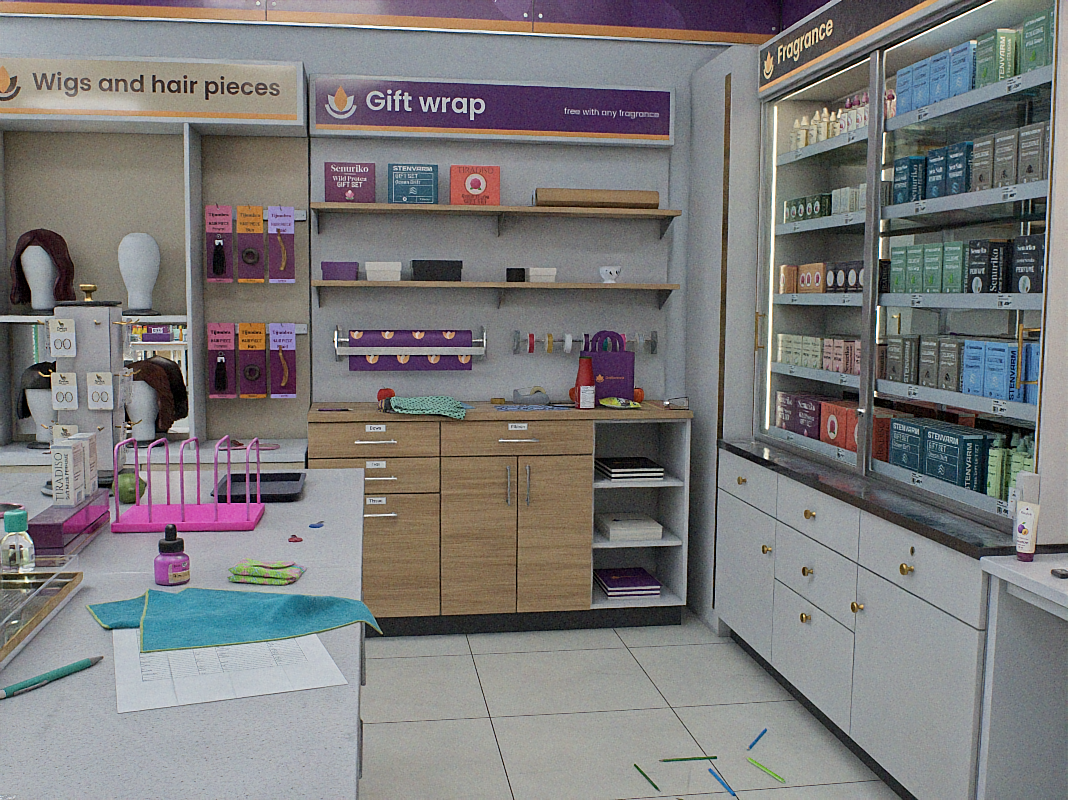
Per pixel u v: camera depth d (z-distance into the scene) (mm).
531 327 4432
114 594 1464
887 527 2736
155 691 1105
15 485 2285
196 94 3853
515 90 4238
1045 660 2313
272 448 4002
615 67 4416
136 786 890
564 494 4105
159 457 3844
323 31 4221
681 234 4530
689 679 3686
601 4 4362
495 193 4241
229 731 1008
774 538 3511
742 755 3068
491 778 2910
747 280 4027
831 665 3074
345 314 4308
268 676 1155
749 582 3746
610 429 4537
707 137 4235
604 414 4087
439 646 4016
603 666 3813
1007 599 2282
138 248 3935
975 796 2359
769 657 3557
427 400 4119
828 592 3094
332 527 1908
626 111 4315
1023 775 2333
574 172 4396
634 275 4478
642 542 4214
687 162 4504
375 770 2951
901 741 2660
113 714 1043
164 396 4017
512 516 4081
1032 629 2300
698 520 4390
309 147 4257
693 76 4409
